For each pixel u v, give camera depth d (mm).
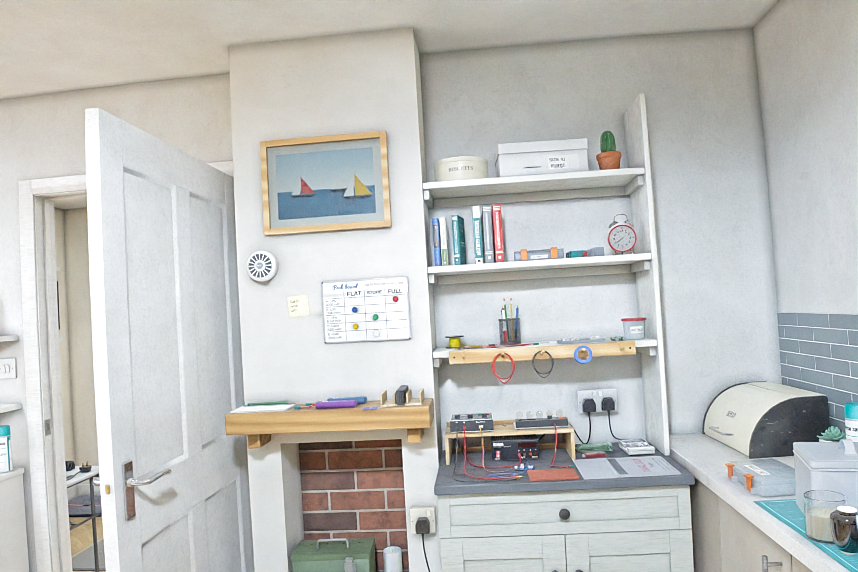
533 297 2341
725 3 2090
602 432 2306
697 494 1892
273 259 2147
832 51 1797
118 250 1602
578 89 2347
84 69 2321
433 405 2108
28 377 2491
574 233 2334
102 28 2007
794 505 1432
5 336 2439
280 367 2171
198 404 2008
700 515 1873
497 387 2343
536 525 1875
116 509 1515
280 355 2173
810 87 1935
